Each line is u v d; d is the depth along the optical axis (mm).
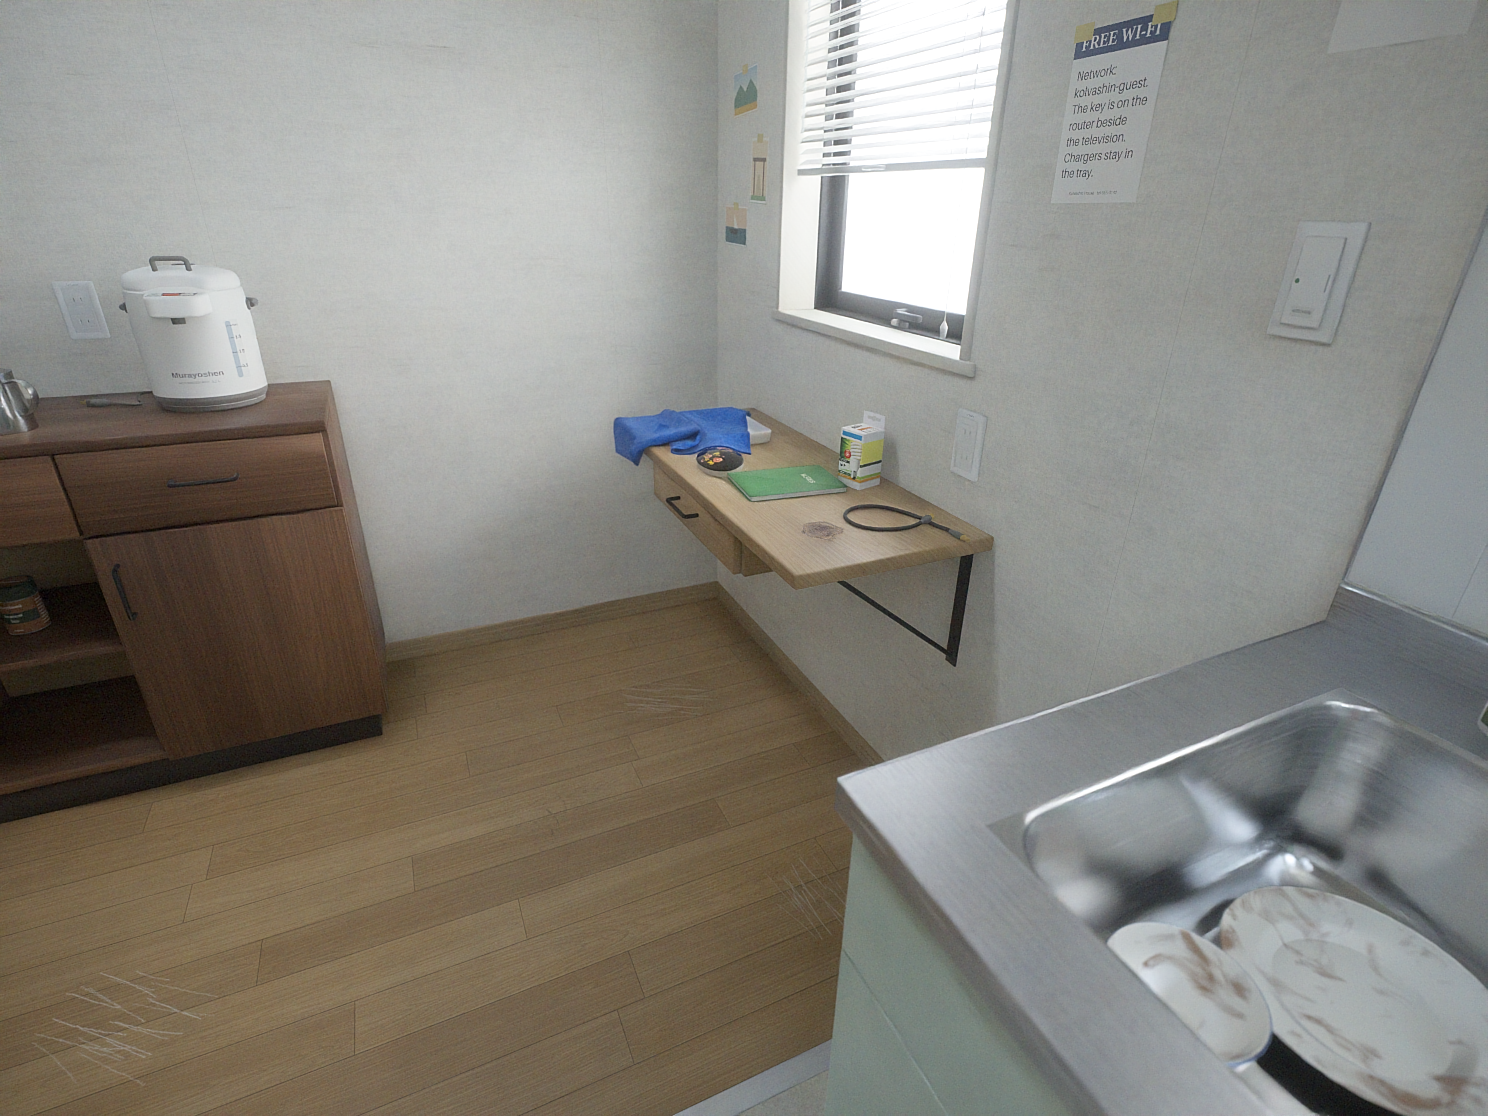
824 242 1881
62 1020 1261
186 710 1663
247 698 1709
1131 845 649
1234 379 911
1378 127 744
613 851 1615
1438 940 674
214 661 1648
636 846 1629
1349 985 648
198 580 1573
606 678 2201
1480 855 642
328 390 1798
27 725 1768
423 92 1762
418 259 1889
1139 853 660
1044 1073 422
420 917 1457
